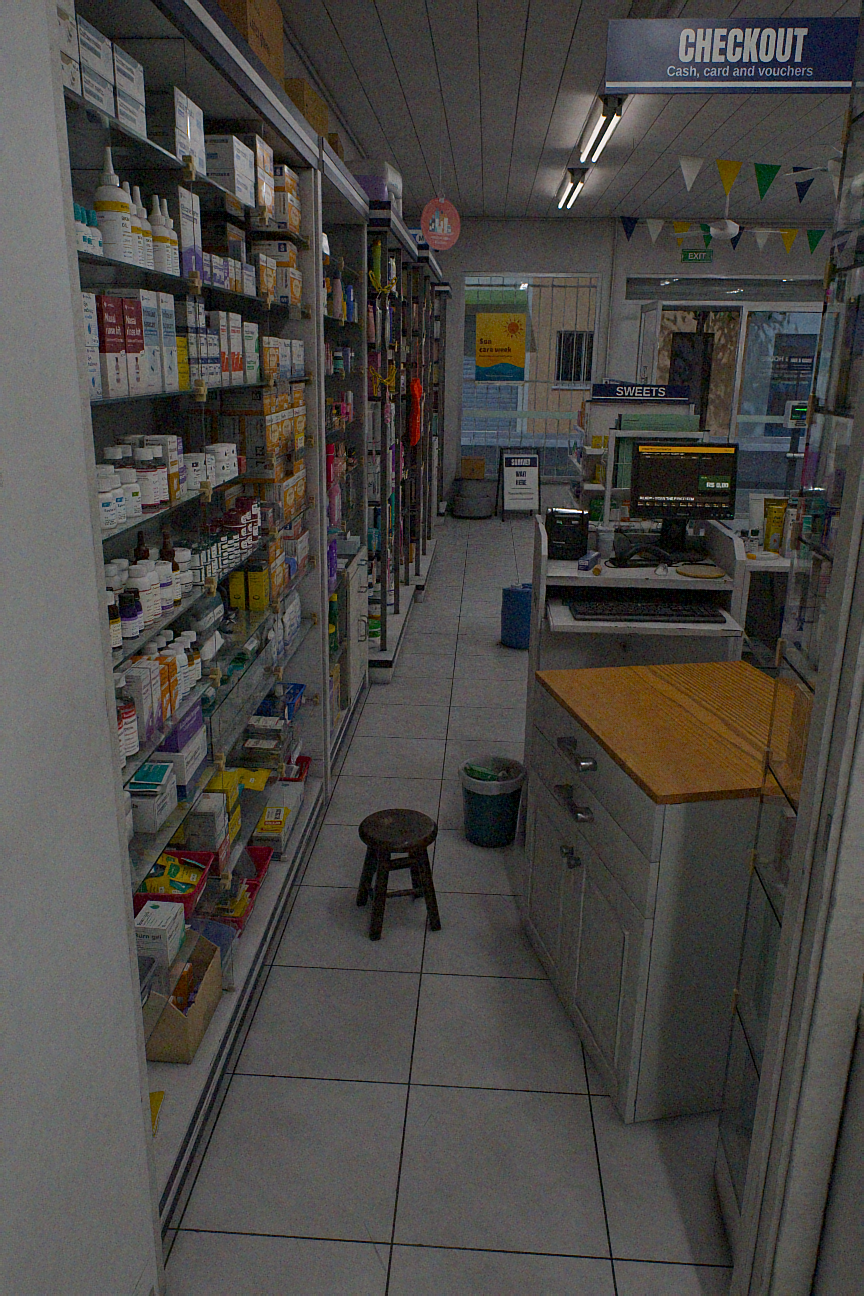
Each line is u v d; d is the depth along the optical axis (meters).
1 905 0.994
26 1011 1.055
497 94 4.941
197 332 1.910
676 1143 2.007
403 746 4.025
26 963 1.050
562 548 3.112
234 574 2.548
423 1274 1.713
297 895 2.906
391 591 5.744
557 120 5.464
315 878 3.001
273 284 2.547
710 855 1.893
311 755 3.415
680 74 2.851
